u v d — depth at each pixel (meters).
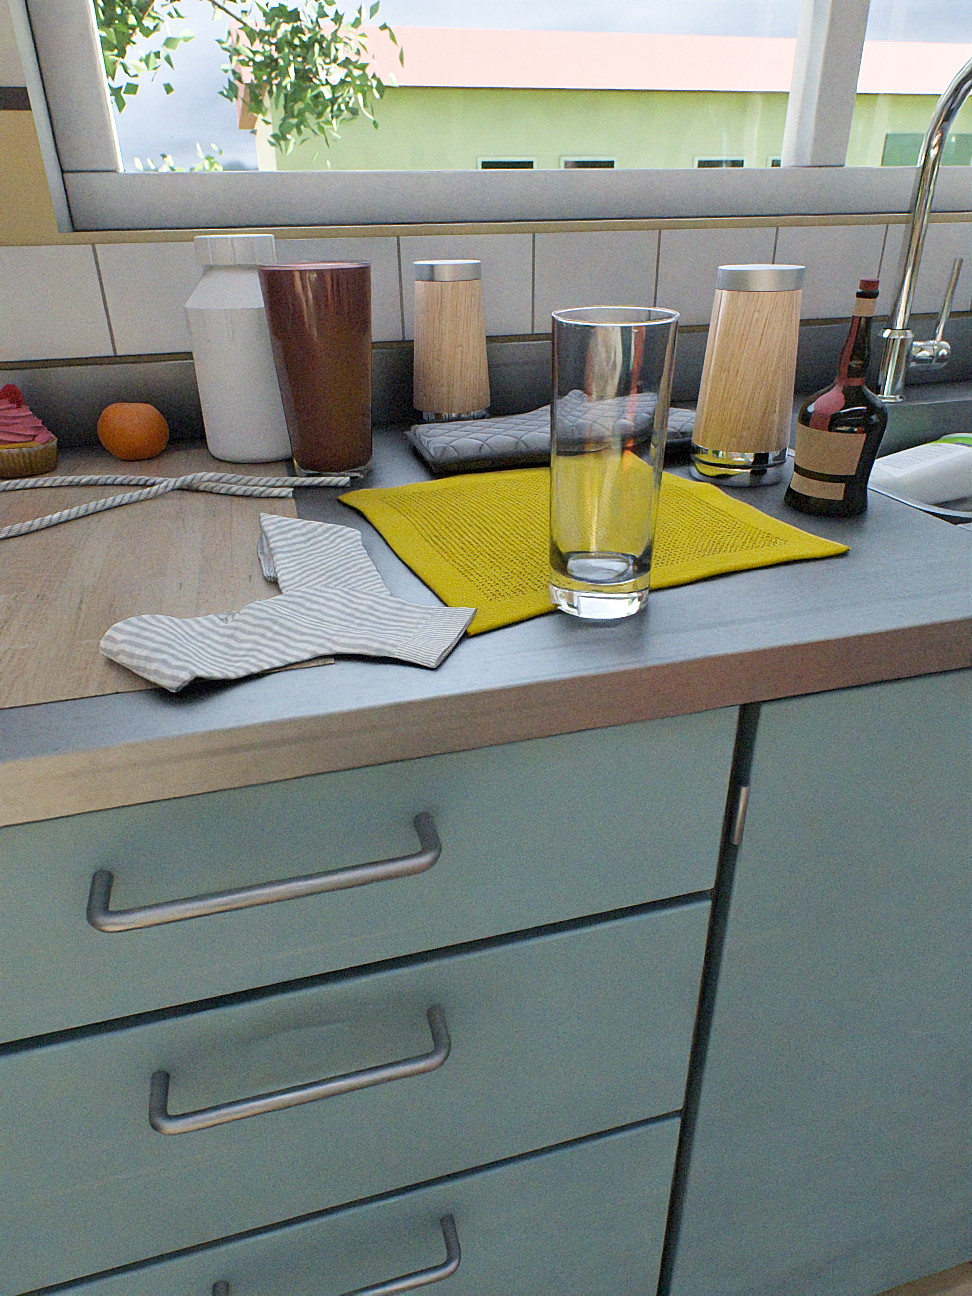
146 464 0.813
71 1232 0.520
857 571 0.545
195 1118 0.455
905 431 1.013
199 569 0.566
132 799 0.394
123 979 0.446
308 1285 0.609
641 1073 0.602
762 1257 0.774
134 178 0.884
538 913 0.505
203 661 0.429
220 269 0.749
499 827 0.467
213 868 0.430
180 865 0.424
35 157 0.783
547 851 0.485
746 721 0.498
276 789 0.419
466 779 0.447
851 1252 0.818
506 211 0.992
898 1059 0.685
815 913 0.574
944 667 0.495
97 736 0.386
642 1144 0.642
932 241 1.048
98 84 0.844
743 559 0.557
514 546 0.590
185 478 0.716
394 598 0.500
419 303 0.833
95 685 0.427
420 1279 0.580
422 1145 0.573
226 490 0.714
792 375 0.688
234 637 0.455
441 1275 0.582
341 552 0.570
